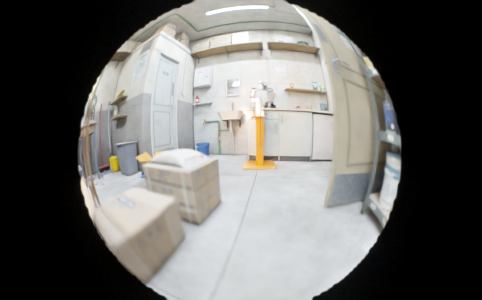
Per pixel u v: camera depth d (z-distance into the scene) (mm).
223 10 1341
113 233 205
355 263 198
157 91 1790
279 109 2018
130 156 1456
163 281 255
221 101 2746
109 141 1632
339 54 553
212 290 279
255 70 2490
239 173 1661
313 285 231
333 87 636
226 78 2639
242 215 815
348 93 619
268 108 2050
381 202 388
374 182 677
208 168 802
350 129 661
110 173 1431
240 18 1741
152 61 1401
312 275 296
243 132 2780
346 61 554
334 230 539
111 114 1676
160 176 705
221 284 318
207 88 2748
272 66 2401
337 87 629
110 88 1414
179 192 680
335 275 222
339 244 418
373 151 647
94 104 899
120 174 1462
